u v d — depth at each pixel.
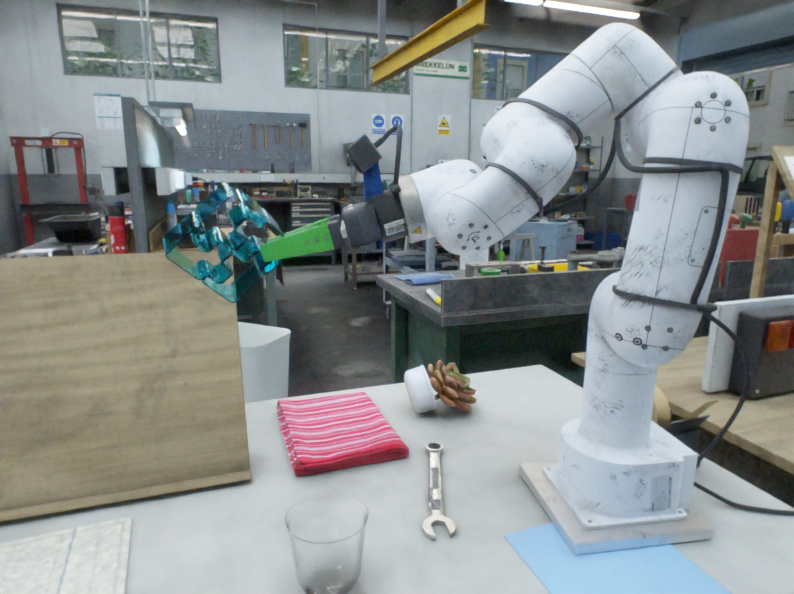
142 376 0.719
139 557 0.567
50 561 0.553
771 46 6.372
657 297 0.474
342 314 4.642
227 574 0.545
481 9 2.708
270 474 0.730
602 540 0.577
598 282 1.331
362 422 0.865
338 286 5.820
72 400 0.684
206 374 0.744
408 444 0.816
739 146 0.443
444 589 0.528
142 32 2.921
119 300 0.743
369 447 0.768
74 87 6.279
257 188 7.106
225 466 0.711
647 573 0.549
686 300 0.471
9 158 6.204
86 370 0.701
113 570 0.541
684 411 0.899
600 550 0.578
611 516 0.606
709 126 0.438
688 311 0.475
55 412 0.674
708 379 0.954
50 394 0.679
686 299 0.471
